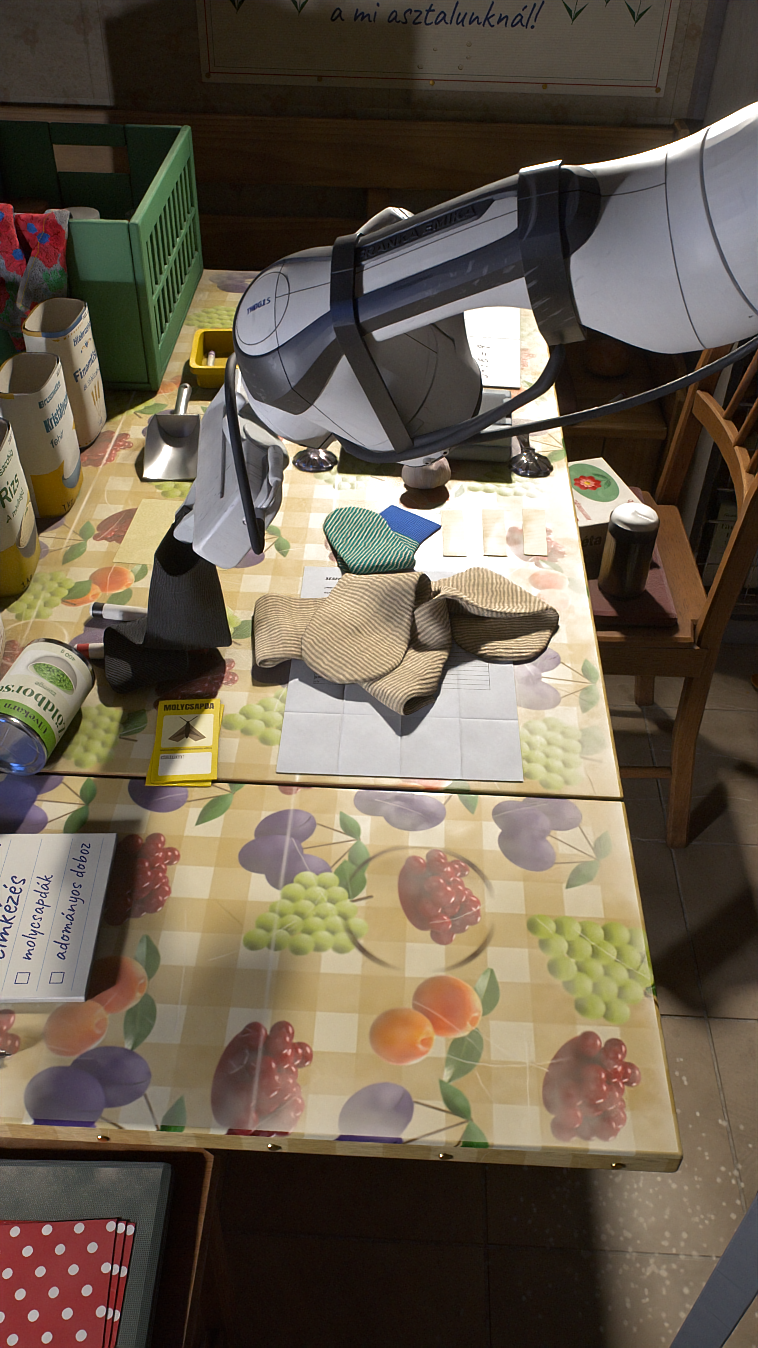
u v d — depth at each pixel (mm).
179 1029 748
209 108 2082
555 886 844
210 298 1663
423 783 922
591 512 1600
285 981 777
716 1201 1405
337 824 887
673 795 1755
